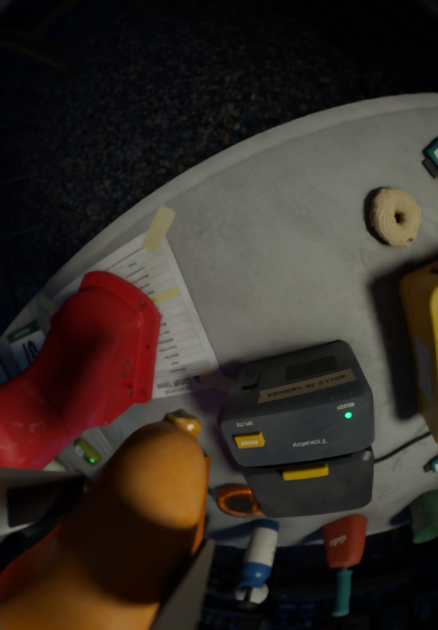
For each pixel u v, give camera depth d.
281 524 0.391
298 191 0.216
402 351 0.232
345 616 0.913
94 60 0.760
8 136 1.115
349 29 0.388
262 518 0.397
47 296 0.369
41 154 1.088
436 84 0.375
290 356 0.262
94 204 1.096
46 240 1.274
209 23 0.562
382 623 0.602
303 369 0.222
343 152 0.187
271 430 0.190
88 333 0.256
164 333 0.313
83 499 0.052
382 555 1.411
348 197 0.203
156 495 0.052
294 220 0.228
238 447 0.200
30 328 0.404
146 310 0.300
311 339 0.262
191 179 0.242
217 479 0.385
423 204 0.175
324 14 0.372
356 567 1.584
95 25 0.600
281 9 0.422
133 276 0.300
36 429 0.190
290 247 0.238
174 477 0.058
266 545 0.332
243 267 0.259
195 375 0.320
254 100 0.730
